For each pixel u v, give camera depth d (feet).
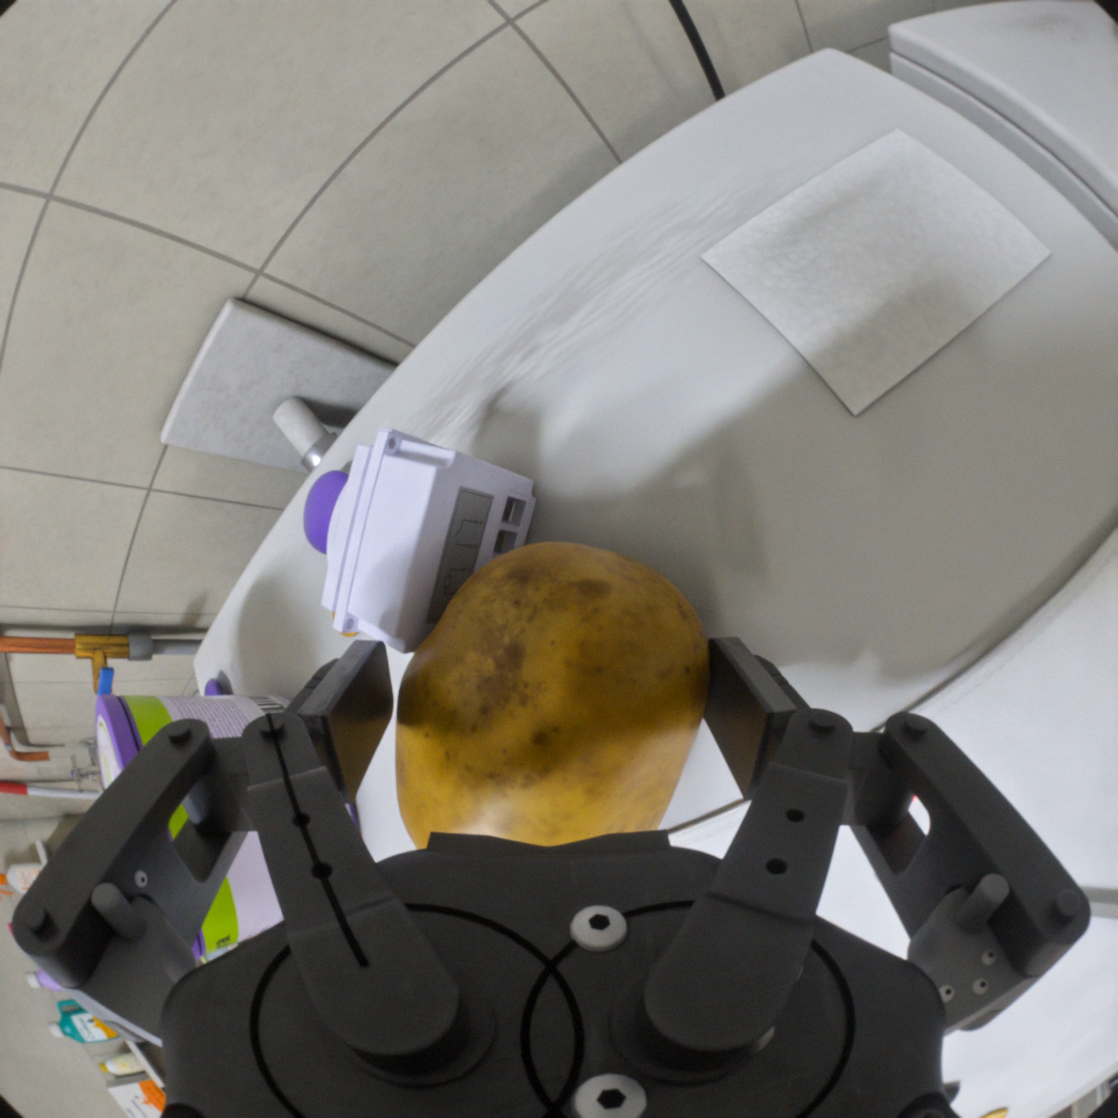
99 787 1.674
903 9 0.376
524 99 0.623
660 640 0.322
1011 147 0.299
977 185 0.277
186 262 0.586
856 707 0.363
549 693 0.308
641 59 0.591
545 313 0.558
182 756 0.196
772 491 0.417
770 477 0.419
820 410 0.396
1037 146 0.242
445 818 0.304
